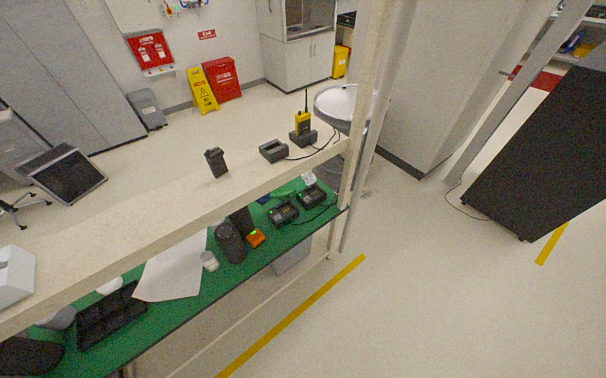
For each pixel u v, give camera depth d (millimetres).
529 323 1507
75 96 2359
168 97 3312
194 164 2664
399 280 1715
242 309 1436
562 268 1744
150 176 2546
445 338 1464
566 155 1412
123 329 896
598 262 1768
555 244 1877
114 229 686
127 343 864
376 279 1724
